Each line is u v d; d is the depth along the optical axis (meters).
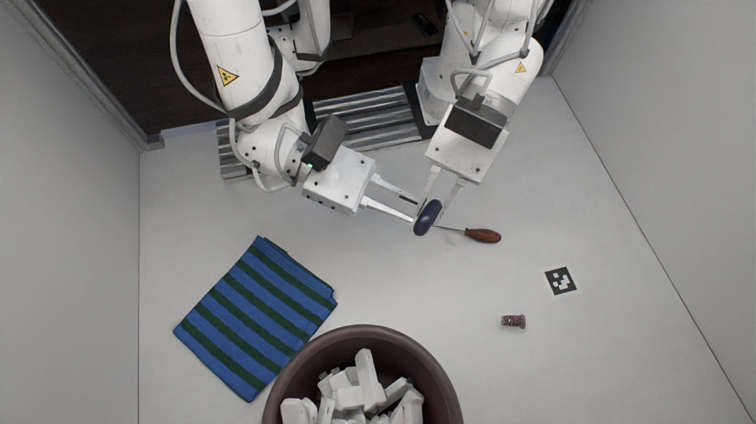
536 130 1.019
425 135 0.955
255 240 0.877
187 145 0.994
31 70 0.650
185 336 0.780
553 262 0.869
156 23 2.366
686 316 0.822
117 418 0.677
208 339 0.782
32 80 0.647
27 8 0.630
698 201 0.752
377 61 2.248
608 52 0.887
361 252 0.877
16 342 0.508
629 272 0.861
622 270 0.862
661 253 0.862
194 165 0.970
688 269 0.805
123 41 2.302
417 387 0.712
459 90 0.586
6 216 0.535
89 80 0.769
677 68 0.737
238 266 0.849
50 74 0.698
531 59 0.539
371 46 2.023
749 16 0.608
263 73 0.527
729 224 0.704
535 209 0.924
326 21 0.637
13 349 0.501
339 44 2.028
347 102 1.004
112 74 2.195
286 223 0.905
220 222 0.906
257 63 0.514
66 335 0.599
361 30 2.057
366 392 0.650
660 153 0.811
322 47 0.691
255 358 0.774
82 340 0.631
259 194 0.937
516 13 0.528
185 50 2.275
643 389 0.763
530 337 0.802
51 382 0.551
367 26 2.069
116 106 0.849
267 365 0.768
